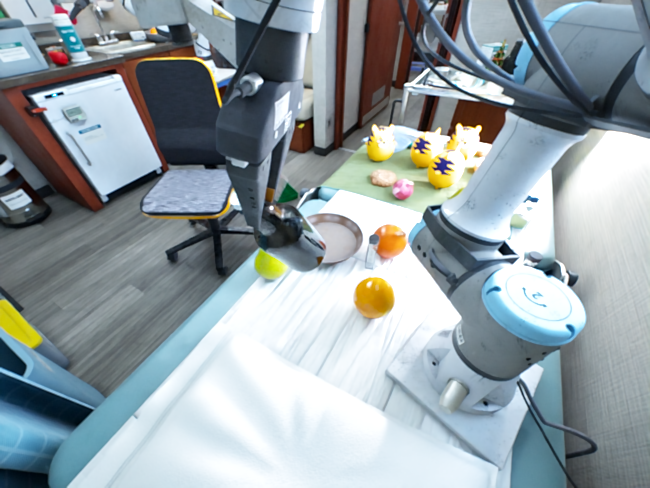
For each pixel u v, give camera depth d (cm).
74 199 218.8
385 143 86.5
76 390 85.9
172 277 162.6
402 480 29.3
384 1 253.2
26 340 110.9
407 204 76.3
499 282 29.6
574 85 20.6
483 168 31.3
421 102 374.3
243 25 16.6
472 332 32.6
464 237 33.7
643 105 19.3
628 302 45.3
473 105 133.8
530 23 17.7
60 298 153.6
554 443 37.4
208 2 18.4
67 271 168.0
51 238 190.3
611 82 20.5
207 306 54.4
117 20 228.3
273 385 36.8
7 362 90.7
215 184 144.3
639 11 13.4
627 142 64.3
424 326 48.2
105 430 39.7
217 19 17.5
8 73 150.4
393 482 29.2
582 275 61.0
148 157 227.3
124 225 198.7
